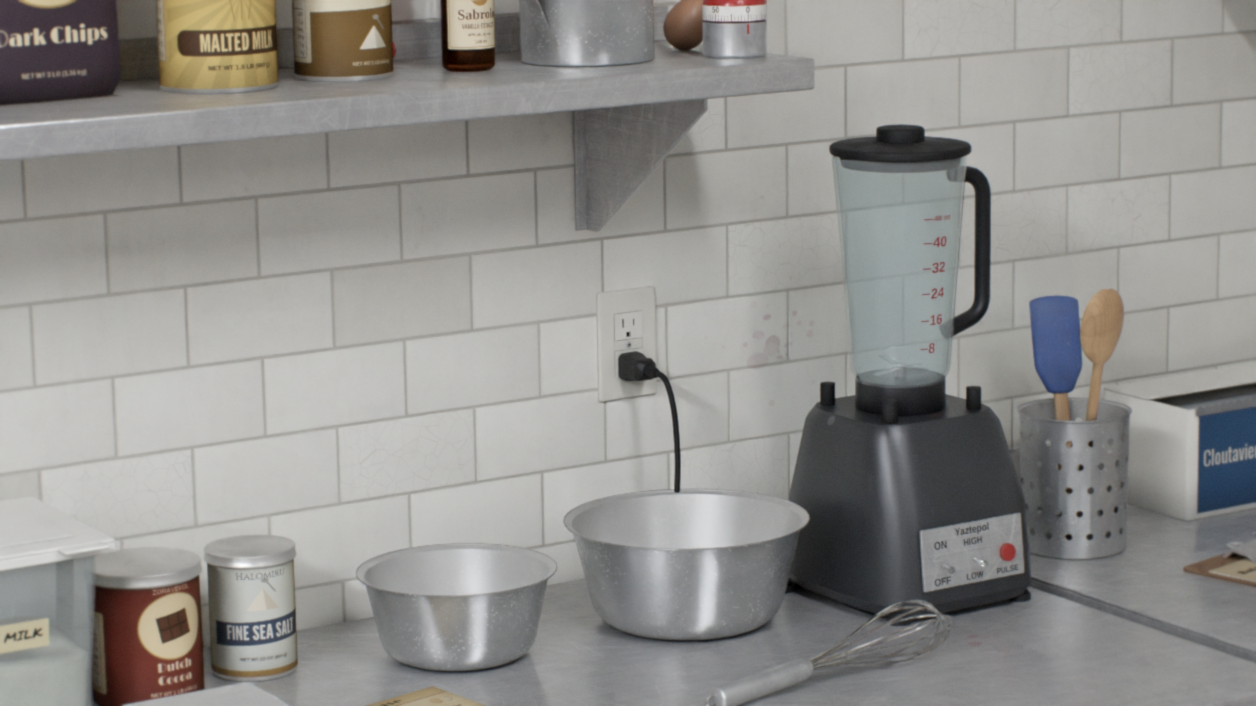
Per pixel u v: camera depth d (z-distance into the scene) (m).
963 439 3.021
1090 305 3.131
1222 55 3.549
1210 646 2.939
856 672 2.838
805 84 2.918
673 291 3.190
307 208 2.948
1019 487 3.060
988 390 3.437
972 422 3.034
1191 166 3.549
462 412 3.076
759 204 3.231
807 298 3.283
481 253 3.061
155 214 2.865
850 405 3.088
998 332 3.434
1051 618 3.002
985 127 3.378
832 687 2.794
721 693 2.723
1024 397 3.468
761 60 2.909
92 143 2.540
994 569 3.020
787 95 3.229
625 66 2.875
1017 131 3.403
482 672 2.858
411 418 3.046
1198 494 3.369
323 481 3.003
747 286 3.239
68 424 2.850
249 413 2.948
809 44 3.234
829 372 3.314
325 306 2.975
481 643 2.836
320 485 3.002
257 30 2.703
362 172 2.974
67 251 2.823
